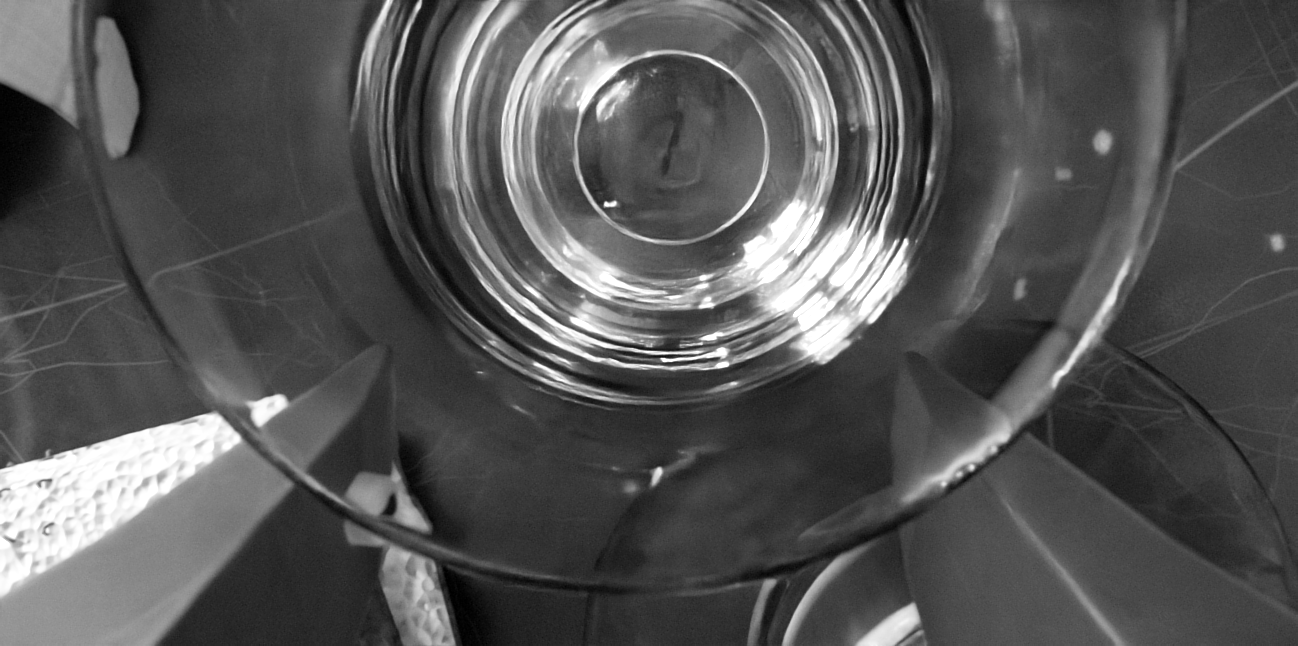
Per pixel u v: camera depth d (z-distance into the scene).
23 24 0.207
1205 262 0.231
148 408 0.238
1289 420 0.233
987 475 0.100
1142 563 0.088
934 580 0.112
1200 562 0.089
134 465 0.222
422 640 0.229
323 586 0.105
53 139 0.234
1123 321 0.233
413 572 0.228
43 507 0.224
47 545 0.222
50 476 0.225
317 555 0.104
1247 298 0.232
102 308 0.237
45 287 0.237
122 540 0.089
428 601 0.228
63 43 0.212
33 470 0.227
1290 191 0.230
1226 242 0.231
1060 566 0.088
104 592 0.083
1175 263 0.232
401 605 0.229
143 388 0.238
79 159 0.235
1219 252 0.231
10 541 0.222
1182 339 0.233
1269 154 0.229
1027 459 0.103
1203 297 0.232
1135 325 0.233
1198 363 0.233
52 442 0.239
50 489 0.224
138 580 0.085
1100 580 0.086
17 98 0.234
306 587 0.102
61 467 0.226
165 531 0.091
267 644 0.095
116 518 0.221
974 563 0.103
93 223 0.236
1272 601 0.084
